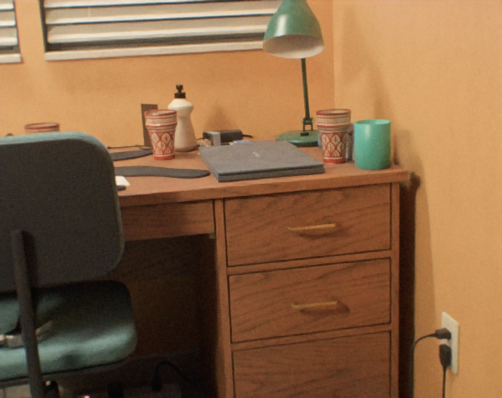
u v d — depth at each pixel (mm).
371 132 1518
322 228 1496
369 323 1609
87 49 2070
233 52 2037
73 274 1290
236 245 1505
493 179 1258
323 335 1594
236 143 1883
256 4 2069
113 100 2004
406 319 1720
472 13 1277
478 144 1299
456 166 1392
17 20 1908
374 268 1579
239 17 2078
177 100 1851
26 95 1957
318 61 2090
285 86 2088
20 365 1362
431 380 1605
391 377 1653
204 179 1525
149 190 1447
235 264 1515
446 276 1480
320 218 1527
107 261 1301
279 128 2114
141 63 1995
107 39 1997
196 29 2034
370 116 1837
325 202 1521
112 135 2026
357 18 1867
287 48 1732
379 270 1583
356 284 1580
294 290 1555
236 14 2040
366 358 1628
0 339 1389
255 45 2022
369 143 1526
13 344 1390
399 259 1729
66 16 1968
